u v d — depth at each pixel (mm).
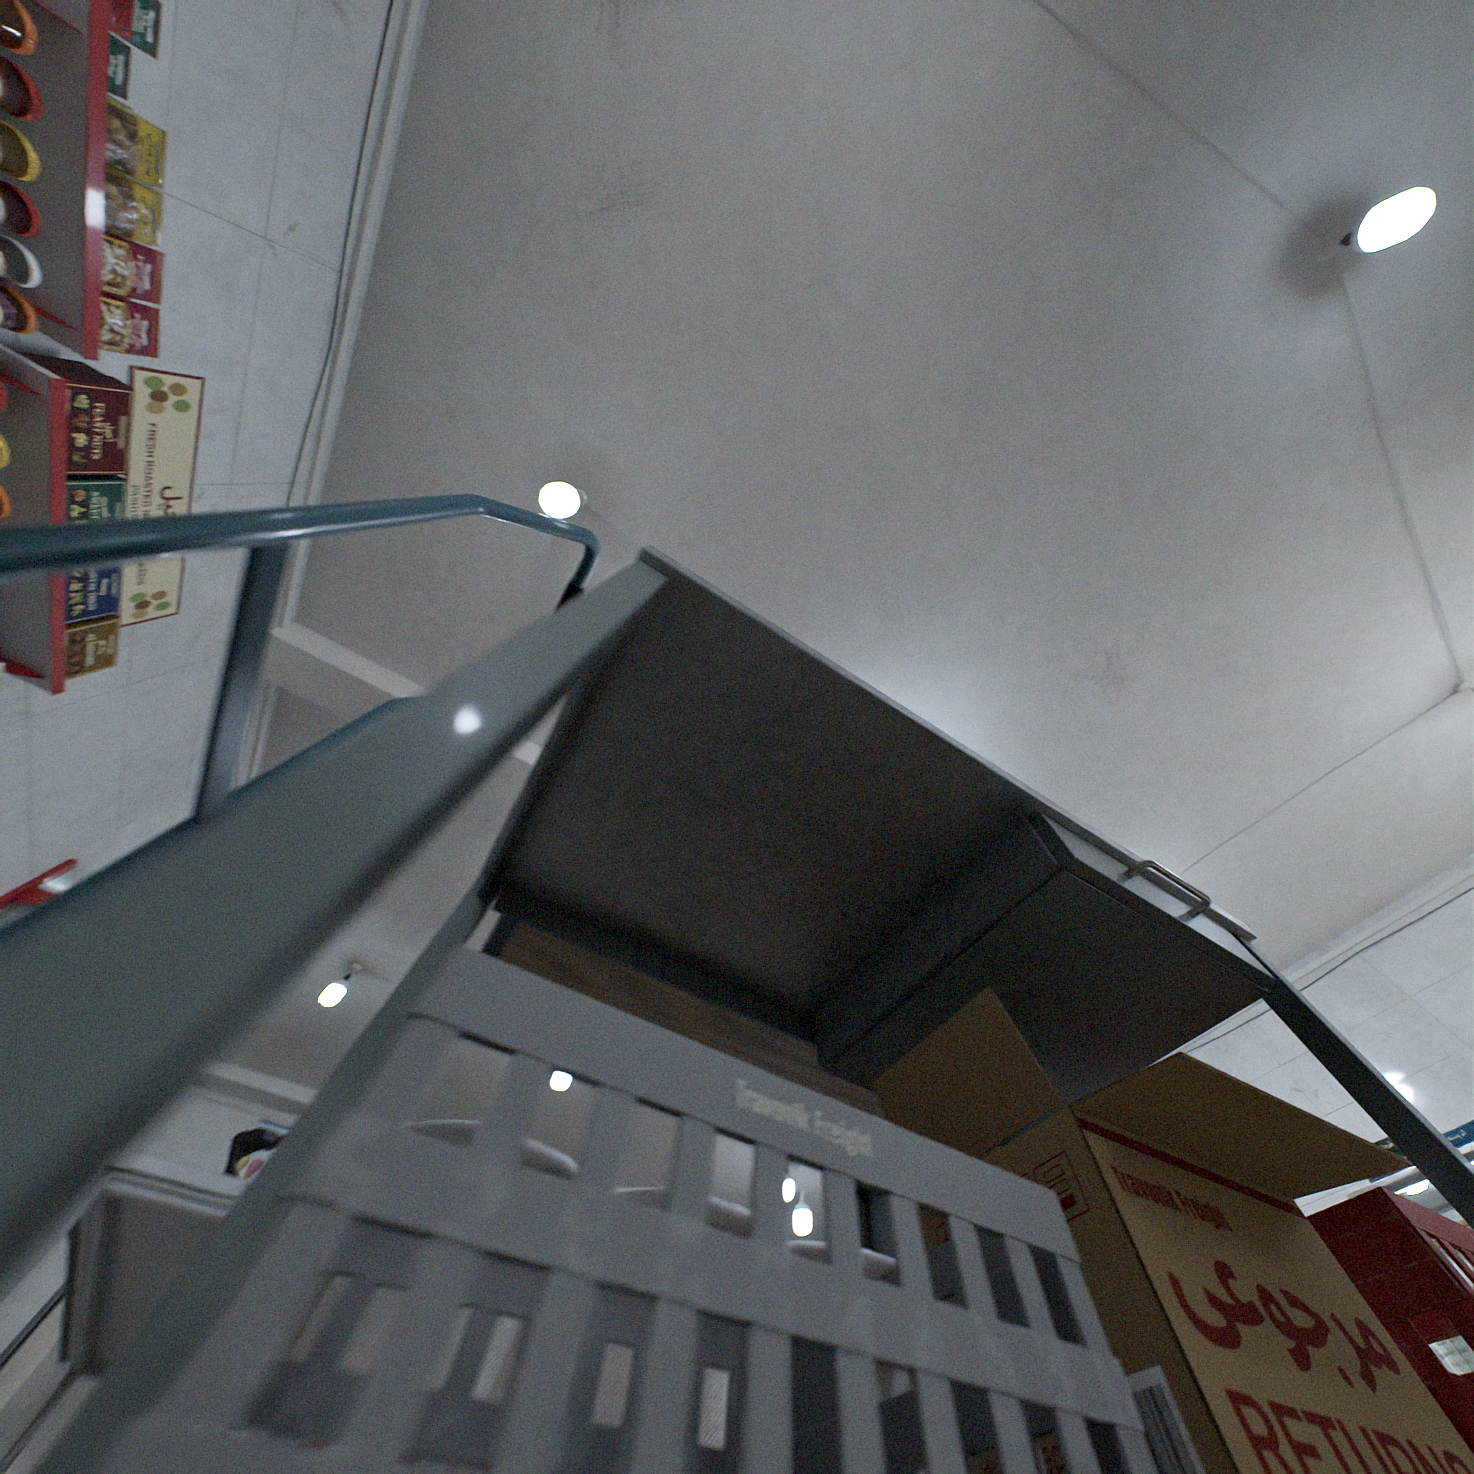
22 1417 4638
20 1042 91
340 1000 4446
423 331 2318
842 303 2242
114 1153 101
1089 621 2842
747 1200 5903
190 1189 1146
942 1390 223
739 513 2631
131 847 2724
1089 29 1874
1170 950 641
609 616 379
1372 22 1853
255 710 3037
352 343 2335
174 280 1637
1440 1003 3299
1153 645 2895
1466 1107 3029
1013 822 676
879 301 2237
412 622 2924
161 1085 104
